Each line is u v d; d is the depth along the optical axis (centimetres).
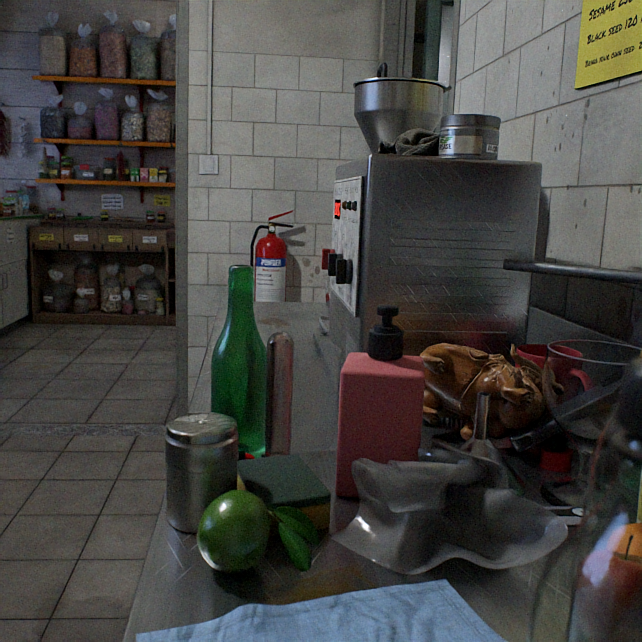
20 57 561.8
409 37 273.0
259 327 140.0
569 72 112.7
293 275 303.0
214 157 288.7
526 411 70.2
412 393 57.9
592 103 105.0
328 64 287.0
